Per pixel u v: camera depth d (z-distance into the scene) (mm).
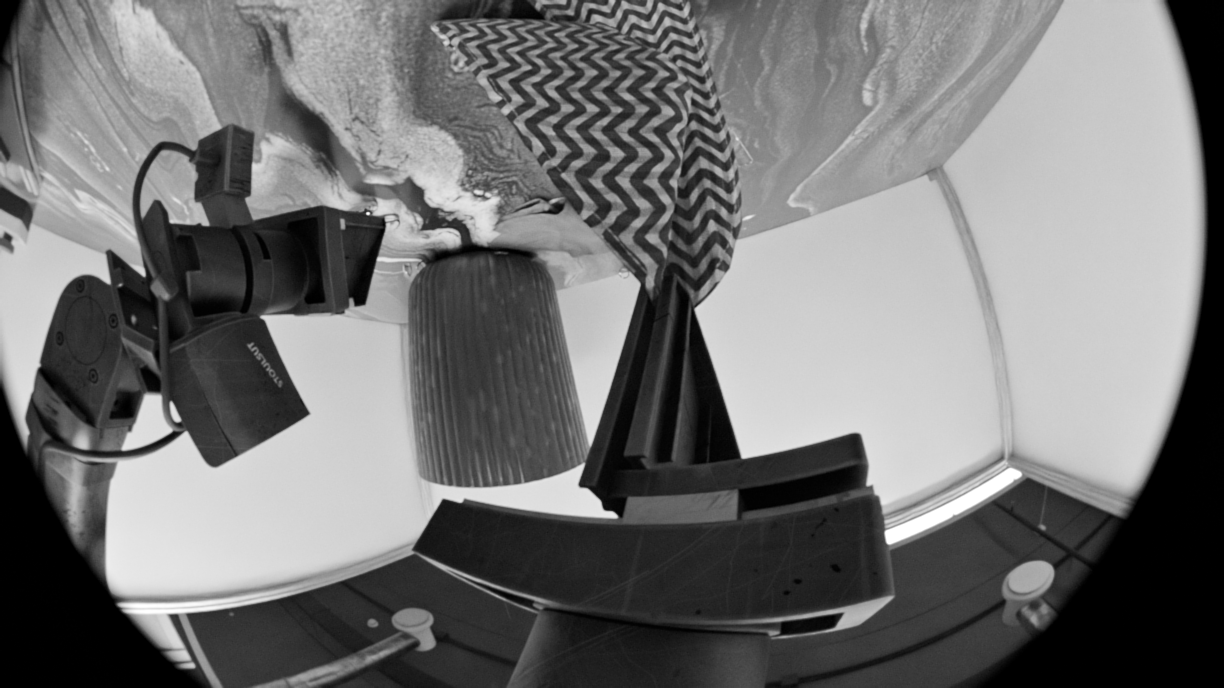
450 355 397
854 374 519
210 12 104
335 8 142
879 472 429
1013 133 293
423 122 246
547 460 368
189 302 97
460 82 220
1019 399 297
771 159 395
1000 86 275
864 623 878
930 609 634
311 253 203
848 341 543
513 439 364
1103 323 124
